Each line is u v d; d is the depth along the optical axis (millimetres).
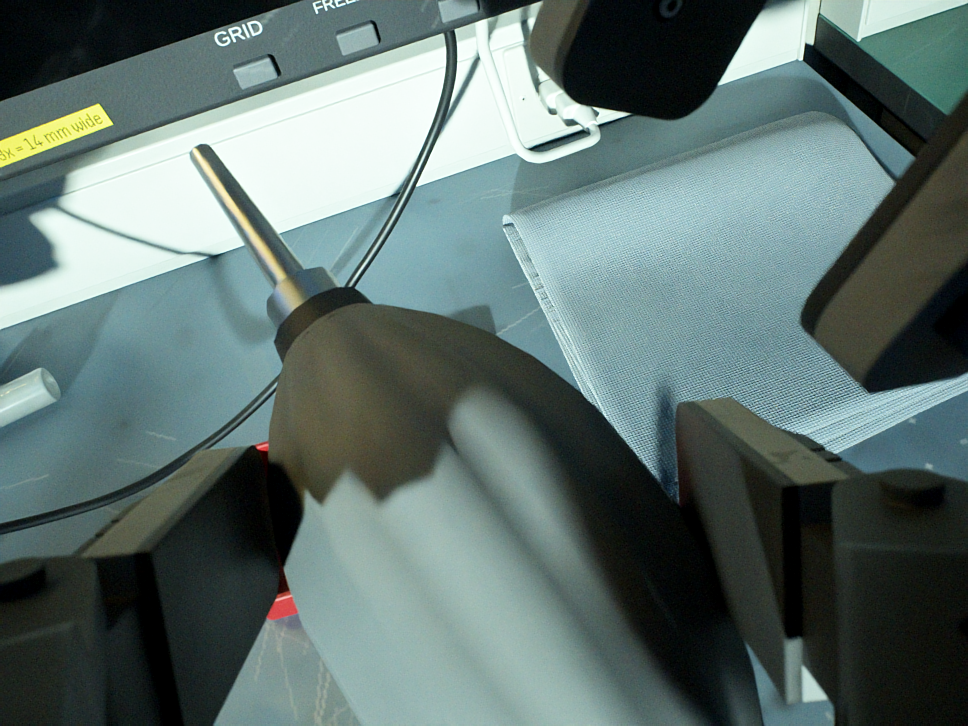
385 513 89
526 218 446
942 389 359
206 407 441
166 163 466
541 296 439
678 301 418
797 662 73
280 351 118
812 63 615
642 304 420
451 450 91
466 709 82
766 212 442
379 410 93
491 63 368
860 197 438
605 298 427
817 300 54
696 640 88
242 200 131
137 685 67
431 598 86
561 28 73
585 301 428
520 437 92
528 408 98
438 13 295
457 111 496
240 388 446
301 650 340
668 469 355
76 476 427
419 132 499
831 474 72
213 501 86
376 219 520
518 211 458
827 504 71
